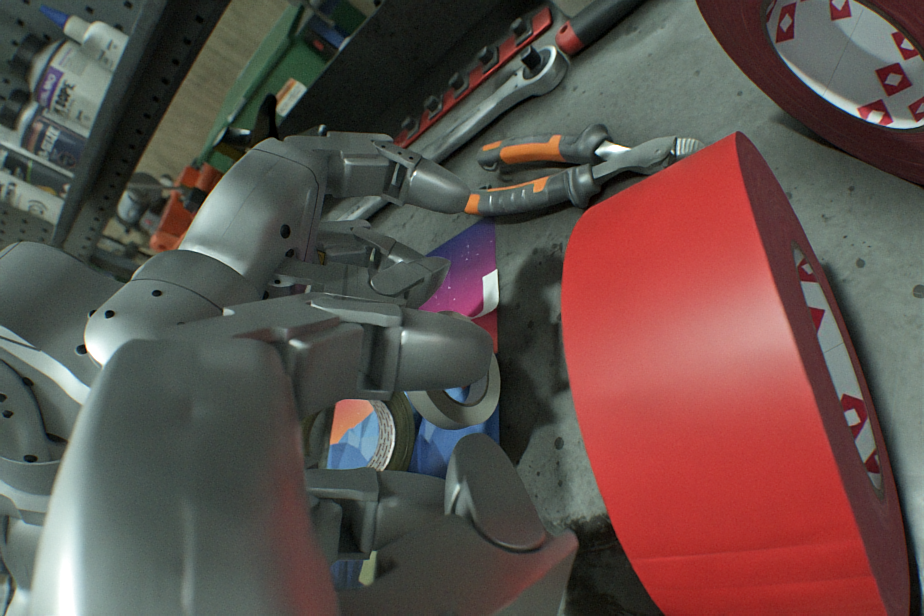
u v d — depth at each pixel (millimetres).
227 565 57
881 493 125
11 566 207
